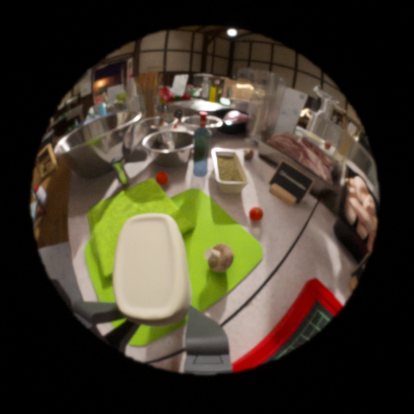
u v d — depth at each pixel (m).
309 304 0.139
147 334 0.121
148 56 2.760
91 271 0.168
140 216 0.085
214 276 0.193
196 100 0.928
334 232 0.250
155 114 0.592
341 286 0.156
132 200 0.275
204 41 3.092
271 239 0.244
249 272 0.201
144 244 0.073
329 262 0.202
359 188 0.296
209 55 3.868
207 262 0.208
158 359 0.098
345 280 0.162
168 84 4.053
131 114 0.398
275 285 0.184
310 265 0.203
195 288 0.179
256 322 0.144
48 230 0.848
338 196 0.357
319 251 0.222
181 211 0.274
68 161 0.239
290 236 0.249
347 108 2.071
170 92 0.850
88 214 0.241
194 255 0.215
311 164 0.345
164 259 0.069
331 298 0.132
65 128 2.527
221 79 1.899
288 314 0.137
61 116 2.050
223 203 0.299
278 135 0.398
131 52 2.234
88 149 0.240
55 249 0.266
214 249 0.203
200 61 3.940
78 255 0.183
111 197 0.277
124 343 0.051
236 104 0.894
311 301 0.141
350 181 0.362
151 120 0.529
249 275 0.197
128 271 0.061
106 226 0.223
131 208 0.259
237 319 0.150
